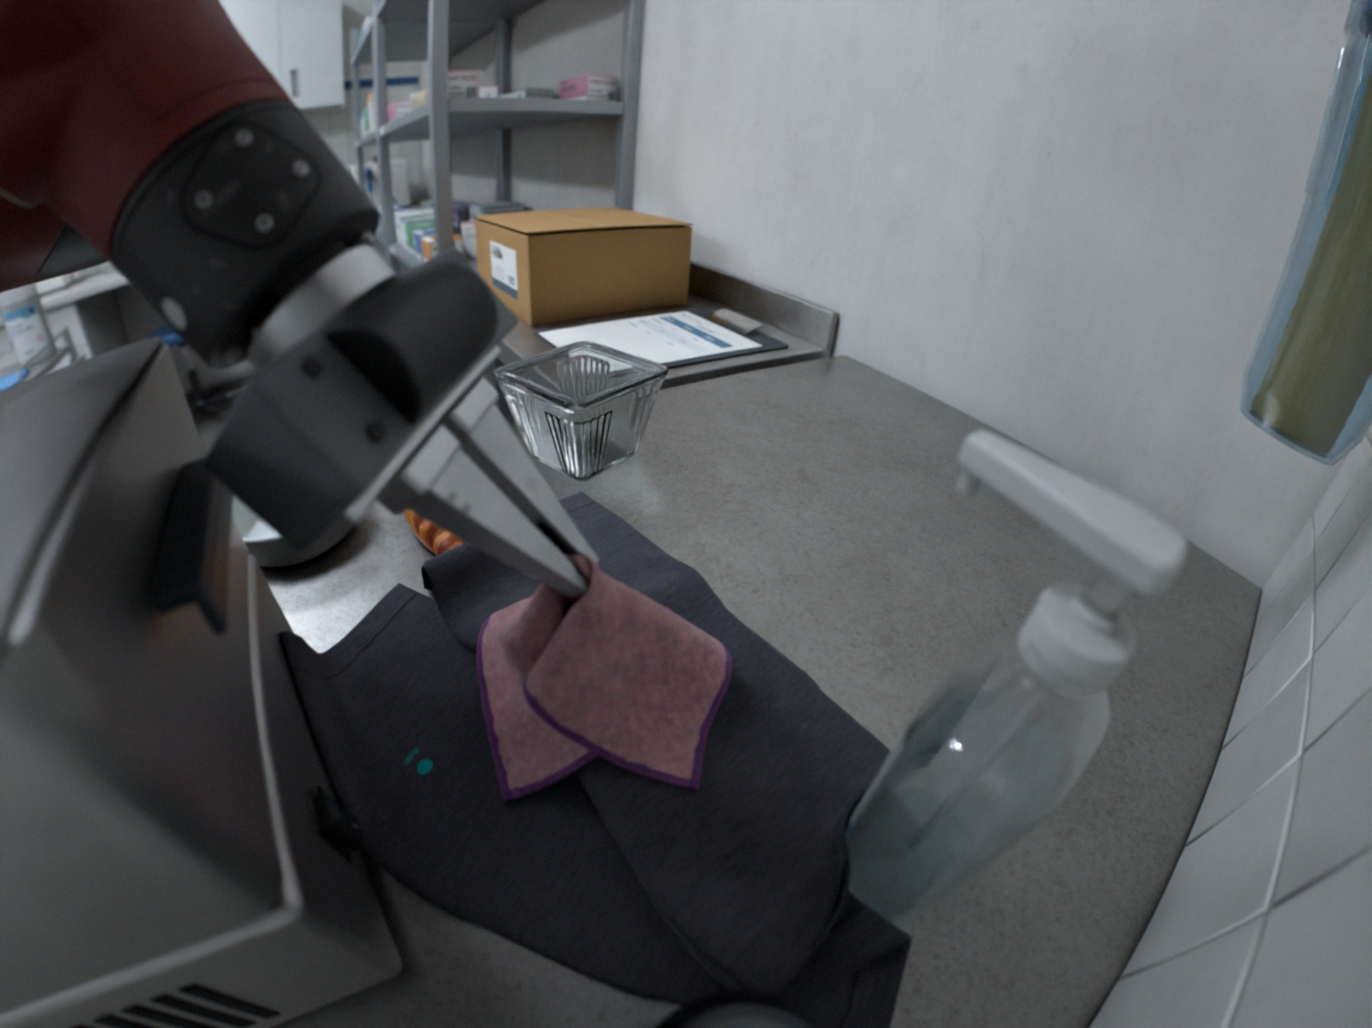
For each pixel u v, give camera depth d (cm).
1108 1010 16.2
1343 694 16.5
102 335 170.4
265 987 11.6
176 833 7.9
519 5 117.3
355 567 36.7
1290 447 39.2
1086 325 53.5
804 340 86.8
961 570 43.0
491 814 23.8
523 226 78.7
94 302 162.5
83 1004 6.9
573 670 22.3
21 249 11.8
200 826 8.6
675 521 44.8
